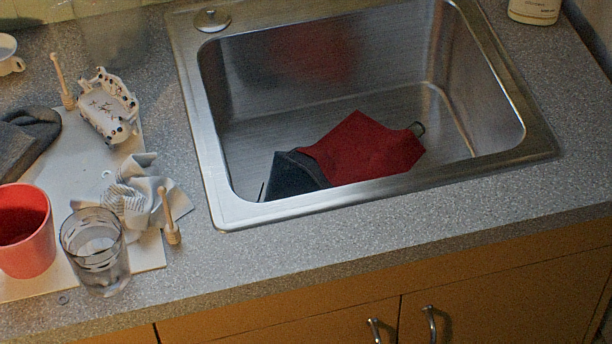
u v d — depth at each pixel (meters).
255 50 1.574
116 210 1.258
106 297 1.204
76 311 1.192
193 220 1.284
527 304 1.540
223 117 1.652
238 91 1.629
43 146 1.361
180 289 1.209
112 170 1.345
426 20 1.621
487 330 1.574
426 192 1.305
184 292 1.206
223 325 1.347
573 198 1.290
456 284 1.431
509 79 1.447
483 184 1.311
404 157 1.583
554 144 1.353
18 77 1.486
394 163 1.571
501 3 1.572
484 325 1.557
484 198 1.295
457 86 1.628
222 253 1.245
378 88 1.709
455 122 1.653
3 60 1.444
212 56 1.553
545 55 1.484
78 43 1.536
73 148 1.376
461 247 1.278
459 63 1.600
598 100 1.414
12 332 1.174
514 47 1.499
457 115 1.652
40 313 1.191
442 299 1.455
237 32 1.540
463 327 1.543
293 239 1.257
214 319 1.329
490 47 1.497
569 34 1.516
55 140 1.388
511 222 1.266
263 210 1.289
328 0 1.587
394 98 1.697
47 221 1.167
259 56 1.585
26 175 1.343
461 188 1.308
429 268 1.375
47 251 1.201
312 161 1.551
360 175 1.551
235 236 1.264
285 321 1.383
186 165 1.351
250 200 1.549
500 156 1.342
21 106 1.442
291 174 1.558
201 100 1.436
